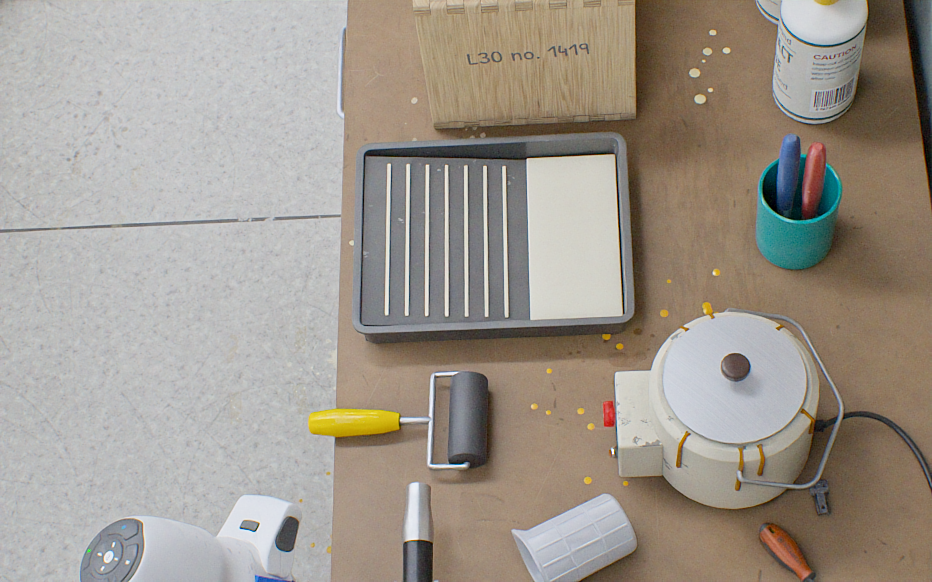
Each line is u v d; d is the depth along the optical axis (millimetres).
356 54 2437
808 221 2143
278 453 3175
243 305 3313
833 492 2107
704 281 2243
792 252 2202
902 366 2172
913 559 2064
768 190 2220
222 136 3482
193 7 3625
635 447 2053
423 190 2291
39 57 3599
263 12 3607
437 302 2221
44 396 3260
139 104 3530
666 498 2120
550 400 2187
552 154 2315
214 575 1649
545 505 2127
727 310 2086
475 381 2161
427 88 2293
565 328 2198
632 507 2118
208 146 3474
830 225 2175
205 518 3131
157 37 3599
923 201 2270
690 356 2025
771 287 2233
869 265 2236
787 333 2042
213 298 3324
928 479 2099
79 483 3178
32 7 3656
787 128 2333
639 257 2265
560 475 2143
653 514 2112
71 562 3113
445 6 2156
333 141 3457
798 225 2147
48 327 3323
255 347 3272
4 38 3627
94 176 3463
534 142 2296
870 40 2384
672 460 2054
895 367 2172
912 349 2181
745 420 1985
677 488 2103
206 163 3457
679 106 2361
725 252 2259
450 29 2191
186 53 3576
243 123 3492
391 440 2179
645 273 2255
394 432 2184
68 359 3290
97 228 3410
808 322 2208
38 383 3273
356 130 2382
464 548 2111
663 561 2085
